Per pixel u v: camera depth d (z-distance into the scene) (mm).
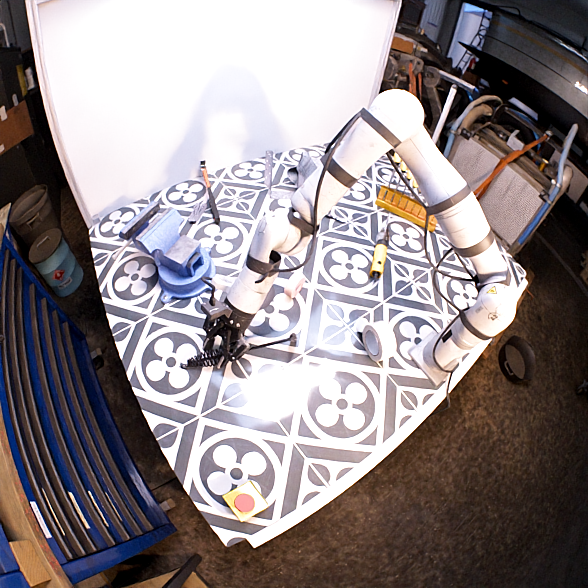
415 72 1589
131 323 712
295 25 742
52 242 1358
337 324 789
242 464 560
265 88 943
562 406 1524
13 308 600
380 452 607
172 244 734
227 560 932
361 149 418
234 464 558
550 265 2504
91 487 580
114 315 716
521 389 1603
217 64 748
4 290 566
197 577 713
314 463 580
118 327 698
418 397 691
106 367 1402
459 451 1354
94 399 1062
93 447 749
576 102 1830
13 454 307
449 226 459
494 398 1557
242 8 589
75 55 400
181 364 672
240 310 582
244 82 872
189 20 540
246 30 679
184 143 942
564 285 2359
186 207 989
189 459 547
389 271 920
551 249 2733
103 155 752
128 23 428
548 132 1346
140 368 648
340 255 932
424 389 705
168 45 583
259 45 761
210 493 511
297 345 741
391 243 998
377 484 1242
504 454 1331
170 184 1046
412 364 744
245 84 881
